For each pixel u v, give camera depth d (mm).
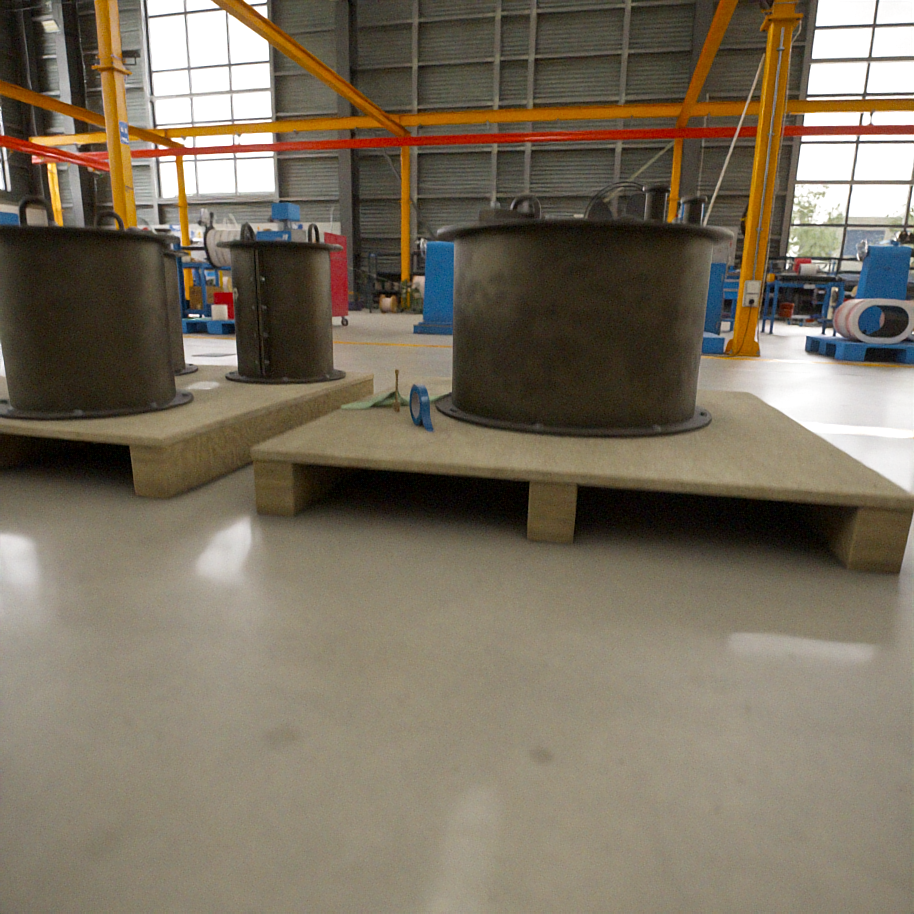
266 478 1247
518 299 1400
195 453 1426
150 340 1587
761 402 1921
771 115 4723
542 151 16362
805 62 14380
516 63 15984
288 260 2033
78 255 1421
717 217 15812
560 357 1391
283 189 18236
